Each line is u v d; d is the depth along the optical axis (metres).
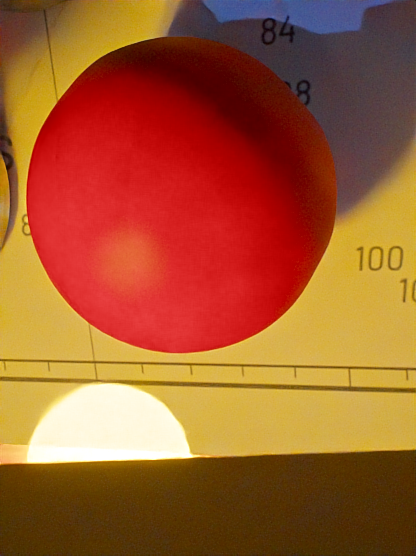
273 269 0.174
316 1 0.201
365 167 0.208
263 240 0.170
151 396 0.241
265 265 0.172
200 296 0.173
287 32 0.205
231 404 0.235
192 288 0.172
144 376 0.240
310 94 0.207
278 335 0.226
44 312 0.243
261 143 0.168
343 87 0.205
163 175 0.166
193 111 0.167
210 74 0.171
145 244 0.169
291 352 0.226
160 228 0.168
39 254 0.187
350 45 0.202
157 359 0.237
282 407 0.231
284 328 0.225
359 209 0.211
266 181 0.168
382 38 0.199
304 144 0.173
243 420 0.235
